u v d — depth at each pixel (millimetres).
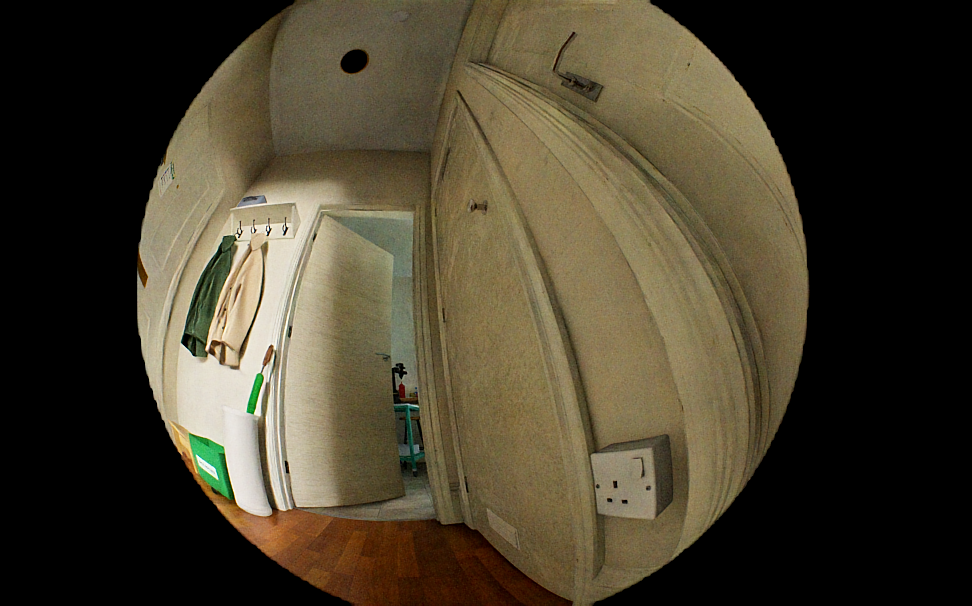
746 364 76
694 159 159
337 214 1615
